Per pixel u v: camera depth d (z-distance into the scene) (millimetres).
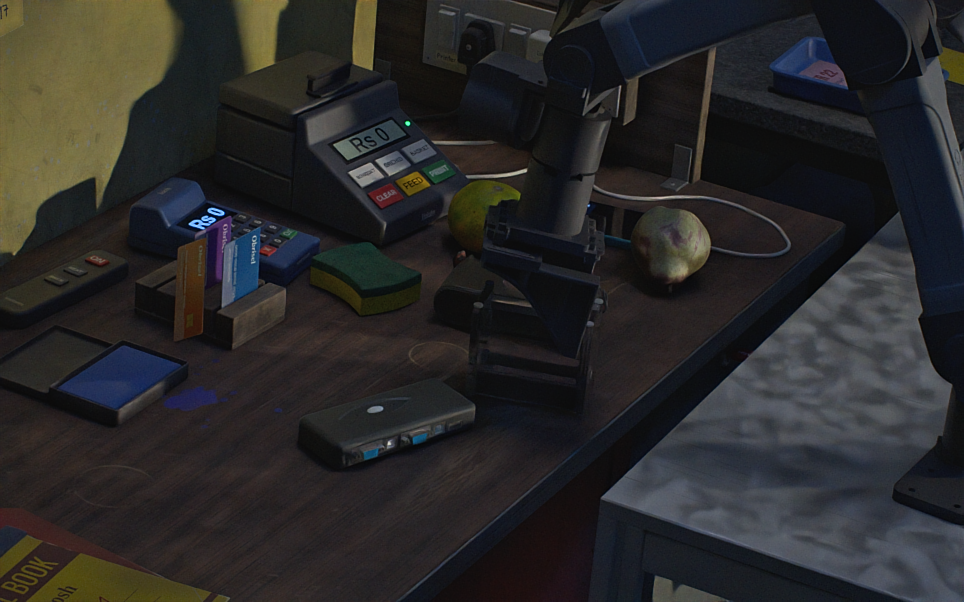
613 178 2660
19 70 2305
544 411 2187
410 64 2790
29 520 1914
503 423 2162
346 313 2326
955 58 2968
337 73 2519
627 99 2622
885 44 1924
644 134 2670
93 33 2391
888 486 2033
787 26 3020
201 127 2608
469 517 2018
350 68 2574
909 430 2122
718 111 2811
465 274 2328
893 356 2245
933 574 1915
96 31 2394
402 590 1914
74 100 2395
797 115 2764
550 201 2107
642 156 2681
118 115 2468
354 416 2103
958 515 1983
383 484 2054
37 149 2365
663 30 2018
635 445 2321
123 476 2030
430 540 1982
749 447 2074
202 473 2045
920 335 2288
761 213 2609
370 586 1915
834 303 2334
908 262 2431
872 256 2436
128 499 1999
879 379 2203
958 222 1977
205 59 2577
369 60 2879
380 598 1901
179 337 2237
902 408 2157
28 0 2286
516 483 2073
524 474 2087
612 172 2674
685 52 2020
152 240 2395
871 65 1935
